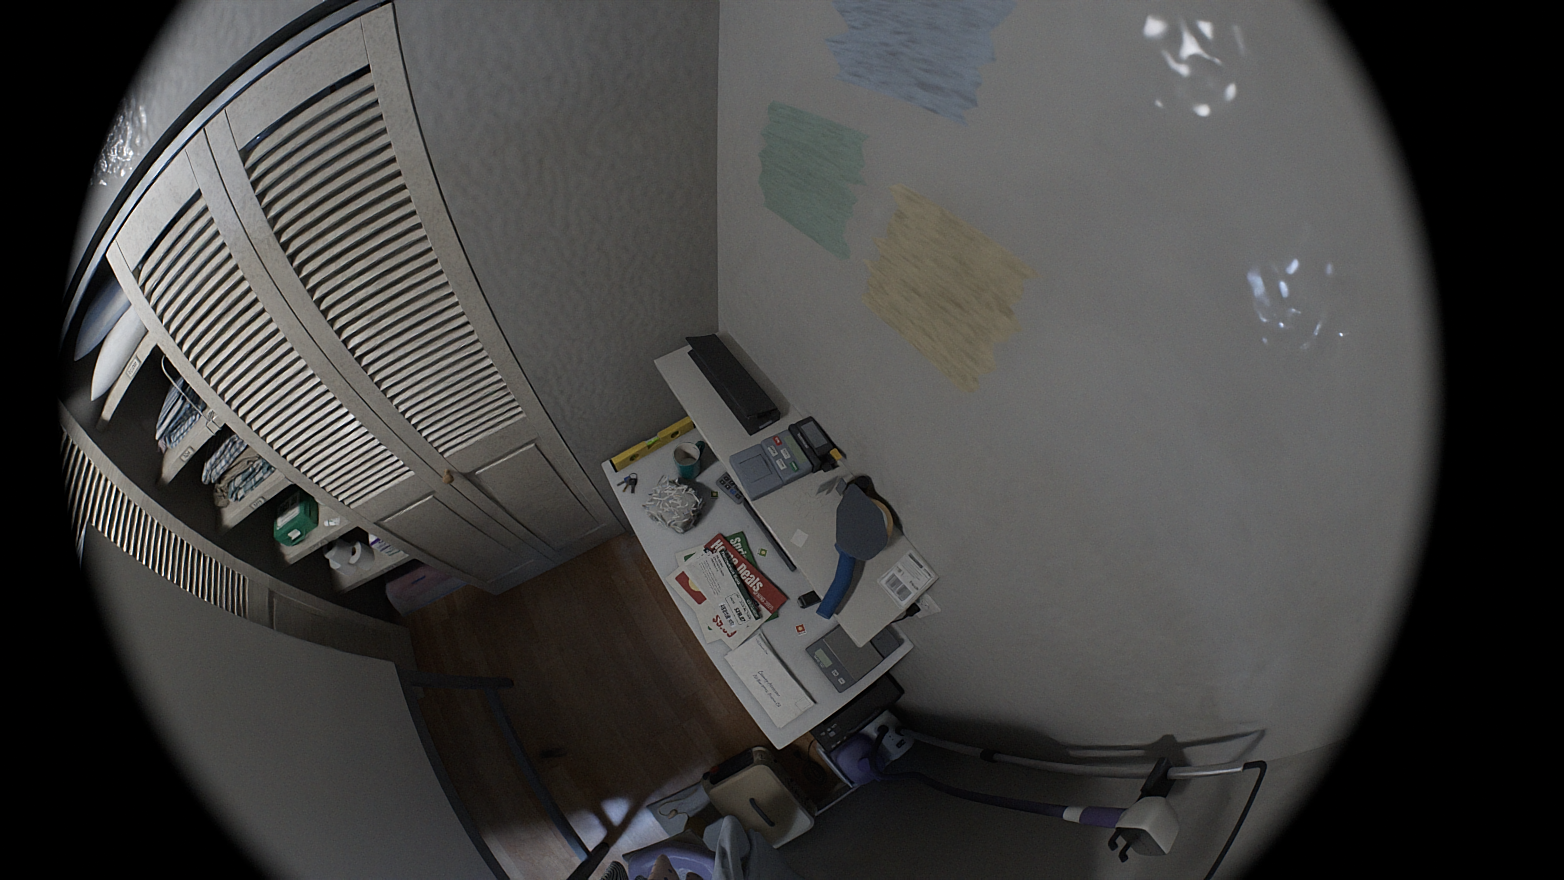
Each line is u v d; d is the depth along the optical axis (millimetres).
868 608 650
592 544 1670
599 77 488
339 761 238
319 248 371
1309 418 95
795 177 575
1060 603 427
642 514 1106
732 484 1166
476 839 394
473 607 1438
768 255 745
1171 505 252
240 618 214
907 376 567
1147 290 230
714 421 892
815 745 1210
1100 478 334
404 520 874
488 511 1090
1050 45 192
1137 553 299
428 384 697
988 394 448
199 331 212
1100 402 312
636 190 688
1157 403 251
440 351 680
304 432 515
